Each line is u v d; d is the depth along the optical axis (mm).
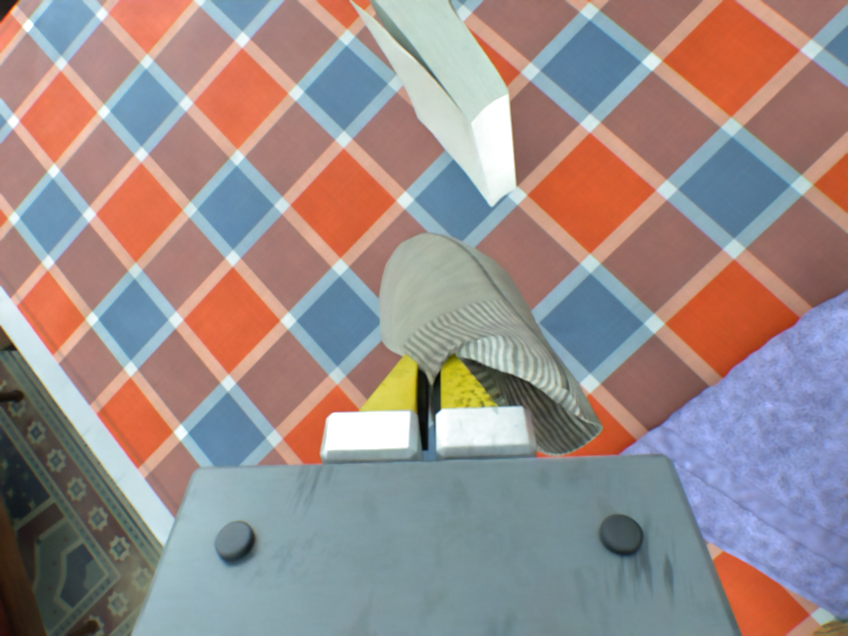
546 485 89
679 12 449
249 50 536
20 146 592
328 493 91
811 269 417
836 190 416
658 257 442
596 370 447
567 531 82
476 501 88
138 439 538
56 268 572
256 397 513
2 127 599
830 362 388
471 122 301
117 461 546
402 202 492
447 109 336
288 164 519
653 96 450
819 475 386
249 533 85
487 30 484
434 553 82
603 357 447
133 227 553
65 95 582
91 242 564
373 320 492
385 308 194
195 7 552
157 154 552
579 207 458
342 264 501
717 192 435
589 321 451
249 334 518
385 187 496
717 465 416
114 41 572
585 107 461
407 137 495
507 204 471
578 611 74
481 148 344
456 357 135
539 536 82
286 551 84
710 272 433
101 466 1487
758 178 429
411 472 93
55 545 1506
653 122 448
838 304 384
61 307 568
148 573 1437
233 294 524
